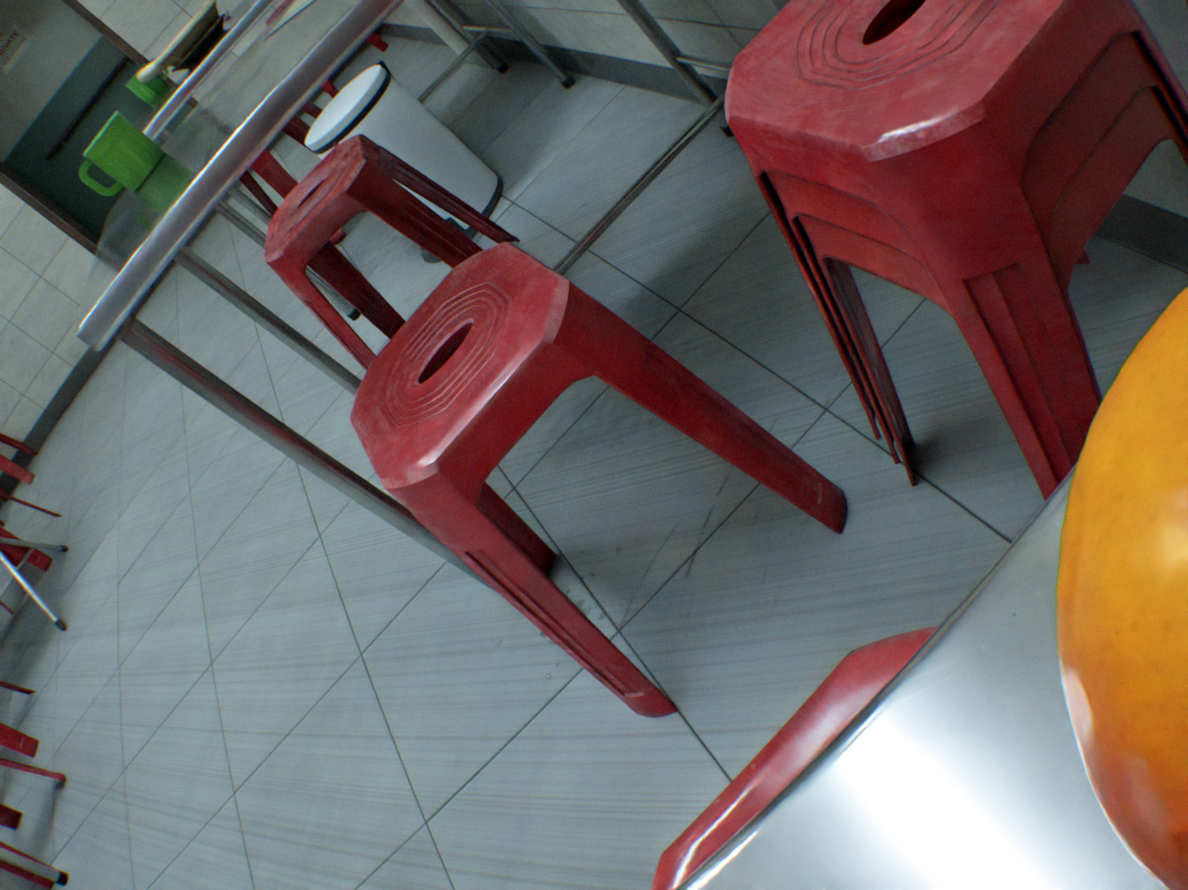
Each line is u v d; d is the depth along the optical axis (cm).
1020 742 12.2
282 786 152.2
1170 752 6.0
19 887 205.2
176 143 122.3
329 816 139.8
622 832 104.6
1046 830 11.2
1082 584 7.4
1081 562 7.5
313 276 230.1
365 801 136.4
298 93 88.3
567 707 121.3
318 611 174.7
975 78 50.3
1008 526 93.7
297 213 168.0
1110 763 6.9
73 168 525.7
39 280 427.5
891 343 118.6
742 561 115.9
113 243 108.0
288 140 434.6
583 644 103.2
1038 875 10.9
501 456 88.9
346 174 159.9
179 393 317.7
